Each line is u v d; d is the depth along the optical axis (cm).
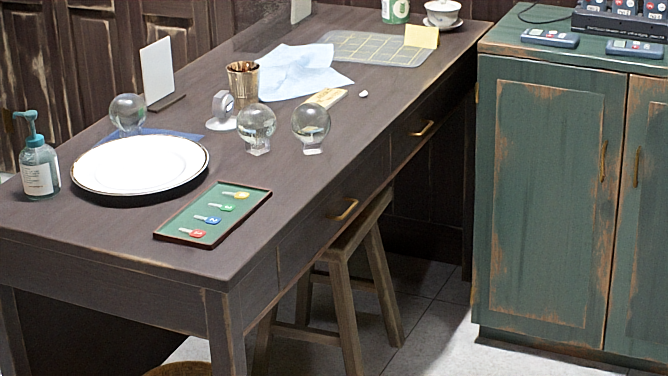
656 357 263.7
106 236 186.3
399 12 283.0
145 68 233.0
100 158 210.8
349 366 259.9
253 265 179.8
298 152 214.4
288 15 294.8
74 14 348.4
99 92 357.1
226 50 270.8
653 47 237.5
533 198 259.9
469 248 310.8
